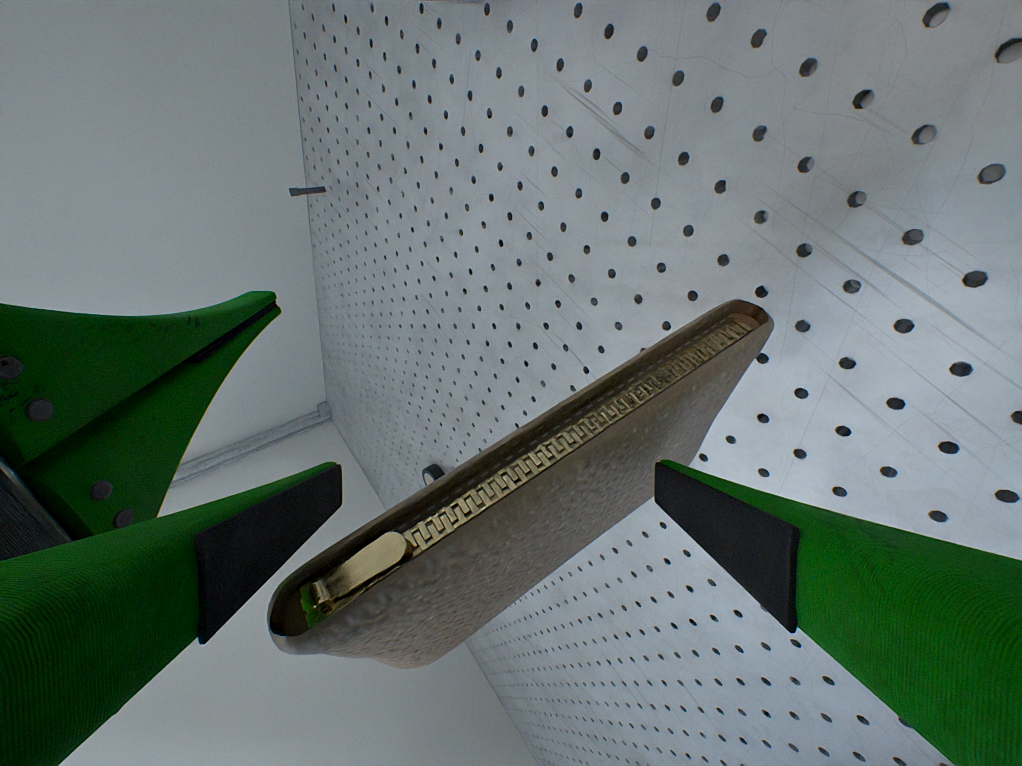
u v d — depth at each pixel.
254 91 0.501
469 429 0.511
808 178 0.176
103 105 0.432
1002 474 0.164
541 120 0.266
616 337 0.285
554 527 0.097
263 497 0.070
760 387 0.223
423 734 0.812
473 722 0.845
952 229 0.150
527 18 0.247
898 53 0.145
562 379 0.344
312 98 0.503
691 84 0.196
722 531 0.072
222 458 0.967
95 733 0.690
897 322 0.176
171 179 0.517
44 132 0.421
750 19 0.171
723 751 0.364
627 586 0.382
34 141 0.421
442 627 0.102
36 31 0.371
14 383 0.077
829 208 0.174
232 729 0.739
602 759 0.576
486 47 0.278
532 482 0.081
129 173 0.487
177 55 0.438
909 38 0.142
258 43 0.470
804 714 0.282
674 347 0.104
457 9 0.285
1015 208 0.138
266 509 0.068
